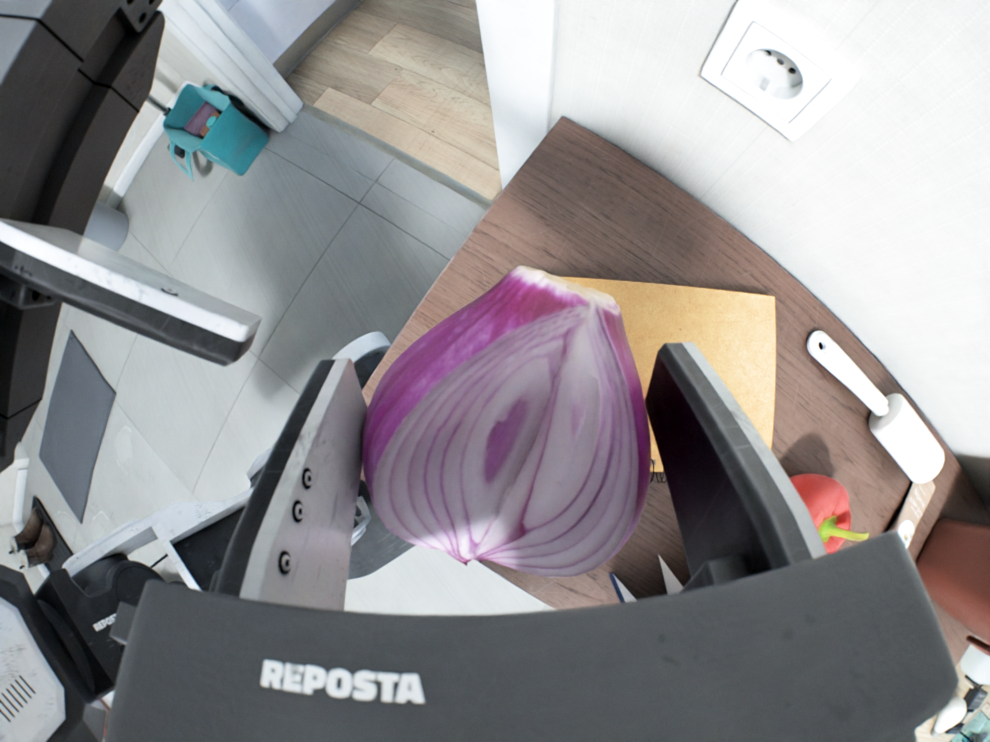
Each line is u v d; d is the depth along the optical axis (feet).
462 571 3.950
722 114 0.842
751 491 0.184
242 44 2.898
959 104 0.336
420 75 4.142
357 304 4.099
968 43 0.236
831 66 0.487
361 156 4.151
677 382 0.270
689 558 0.244
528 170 1.199
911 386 1.111
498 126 1.561
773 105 0.678
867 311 1.038
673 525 1.140
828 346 1.075
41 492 4.476
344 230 4.136
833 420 1.108
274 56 3.724
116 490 4.304
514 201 1.199
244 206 4.242
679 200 1.165
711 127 0.912
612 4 0.720
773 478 0.186
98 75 0.176
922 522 1.055
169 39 2.629
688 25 0.656
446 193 4.071
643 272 1.167
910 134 0.479
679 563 1.134
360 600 4.013
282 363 4.141
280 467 0.210
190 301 0.207
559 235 1.187
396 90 4.154
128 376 4.320
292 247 4.173
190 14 2.163
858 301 1.040
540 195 1.194
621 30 0.786
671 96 0.903
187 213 4.312
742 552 0.181
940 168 0.472
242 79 3.218
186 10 2.100
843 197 0.771
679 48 0.735
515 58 1.075
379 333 3.665
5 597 0.508
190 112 3.828
